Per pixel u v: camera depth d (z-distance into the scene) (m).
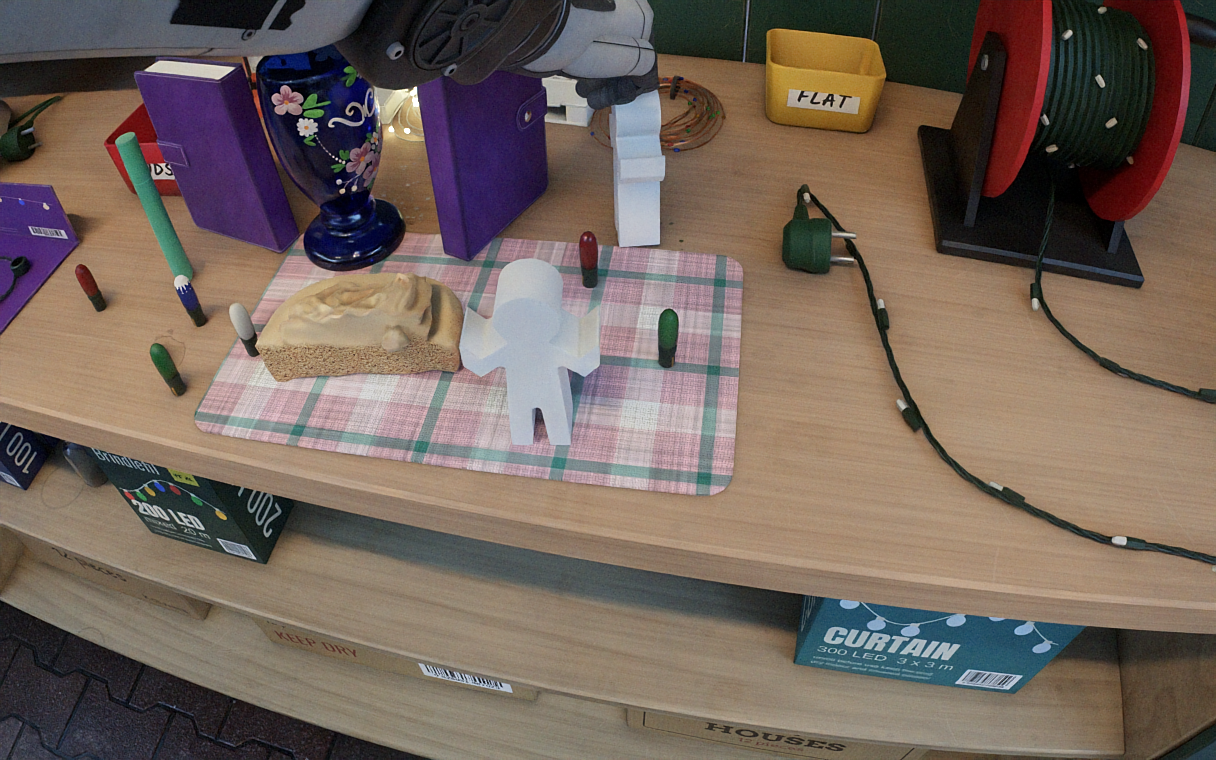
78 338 0.522
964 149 0.569
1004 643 0.649
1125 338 0.493
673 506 0.421
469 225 0.535
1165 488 0.410
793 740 0.980
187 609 1.164
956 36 0.679
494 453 0.444
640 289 0.530
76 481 0.932
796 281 0.535
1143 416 0.447
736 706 0.741
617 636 0.796
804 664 0.762
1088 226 0.558
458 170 0.501
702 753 1.051
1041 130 0.487
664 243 0.565
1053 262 0.531
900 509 0.414
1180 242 0.566
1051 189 0.534
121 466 0.761
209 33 0.164
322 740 1.180
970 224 0.555
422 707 1.105
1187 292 0.524
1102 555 0.385
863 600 0.411
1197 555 0.370
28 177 0.686
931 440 0.435
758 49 0.743
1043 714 0.705
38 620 1.300
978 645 0.661
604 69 0.368
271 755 1.157
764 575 0.410
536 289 0.370
